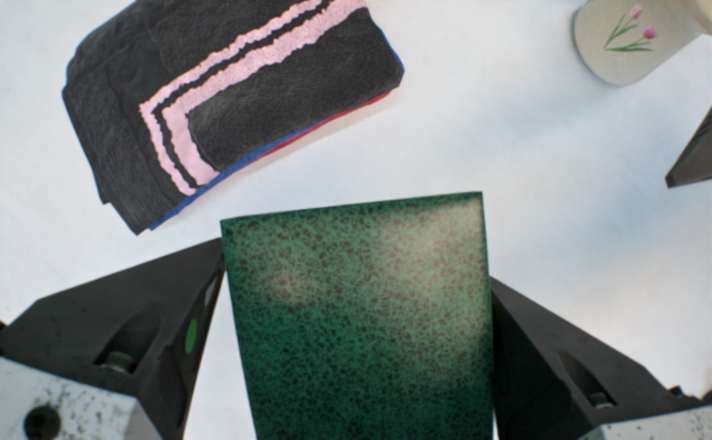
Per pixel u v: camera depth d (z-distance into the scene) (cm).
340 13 20.9
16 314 27.4
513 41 25.6
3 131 26.7
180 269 8.7
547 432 6.9
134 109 21.8
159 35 21.5
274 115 20.3
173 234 26.7
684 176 9.4
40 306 6.0
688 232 25.9
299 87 20.8
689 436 5.4
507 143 26.0
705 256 25.9
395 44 25.8
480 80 25.8
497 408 9.1
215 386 27.1
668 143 25.6
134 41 21.6
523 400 8.1
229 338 26.9
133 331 6.4
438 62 25.8
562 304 26.3
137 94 21.7
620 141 25.7
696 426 5.6
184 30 21.5
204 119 20.4
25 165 26.8
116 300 6.9
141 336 6.5
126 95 21.7
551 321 9.5
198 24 21.5
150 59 21.6
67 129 26.6
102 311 6.4
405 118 26.0
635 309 26.2
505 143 26.0
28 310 5.8
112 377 5.0
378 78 20.8
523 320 9.3
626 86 25.5
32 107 26.6
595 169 25.9
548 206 26.1
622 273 26.1
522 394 8.2
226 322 26.9
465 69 25.8
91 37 22.6
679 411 6.0
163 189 21.8
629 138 25.7
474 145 26.0
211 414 27.2
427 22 25.7
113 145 21.9
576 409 6.3
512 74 25.7
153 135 21.5
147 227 22.9
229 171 23.3
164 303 7.2
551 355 7.9
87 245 26.9
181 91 21.6
